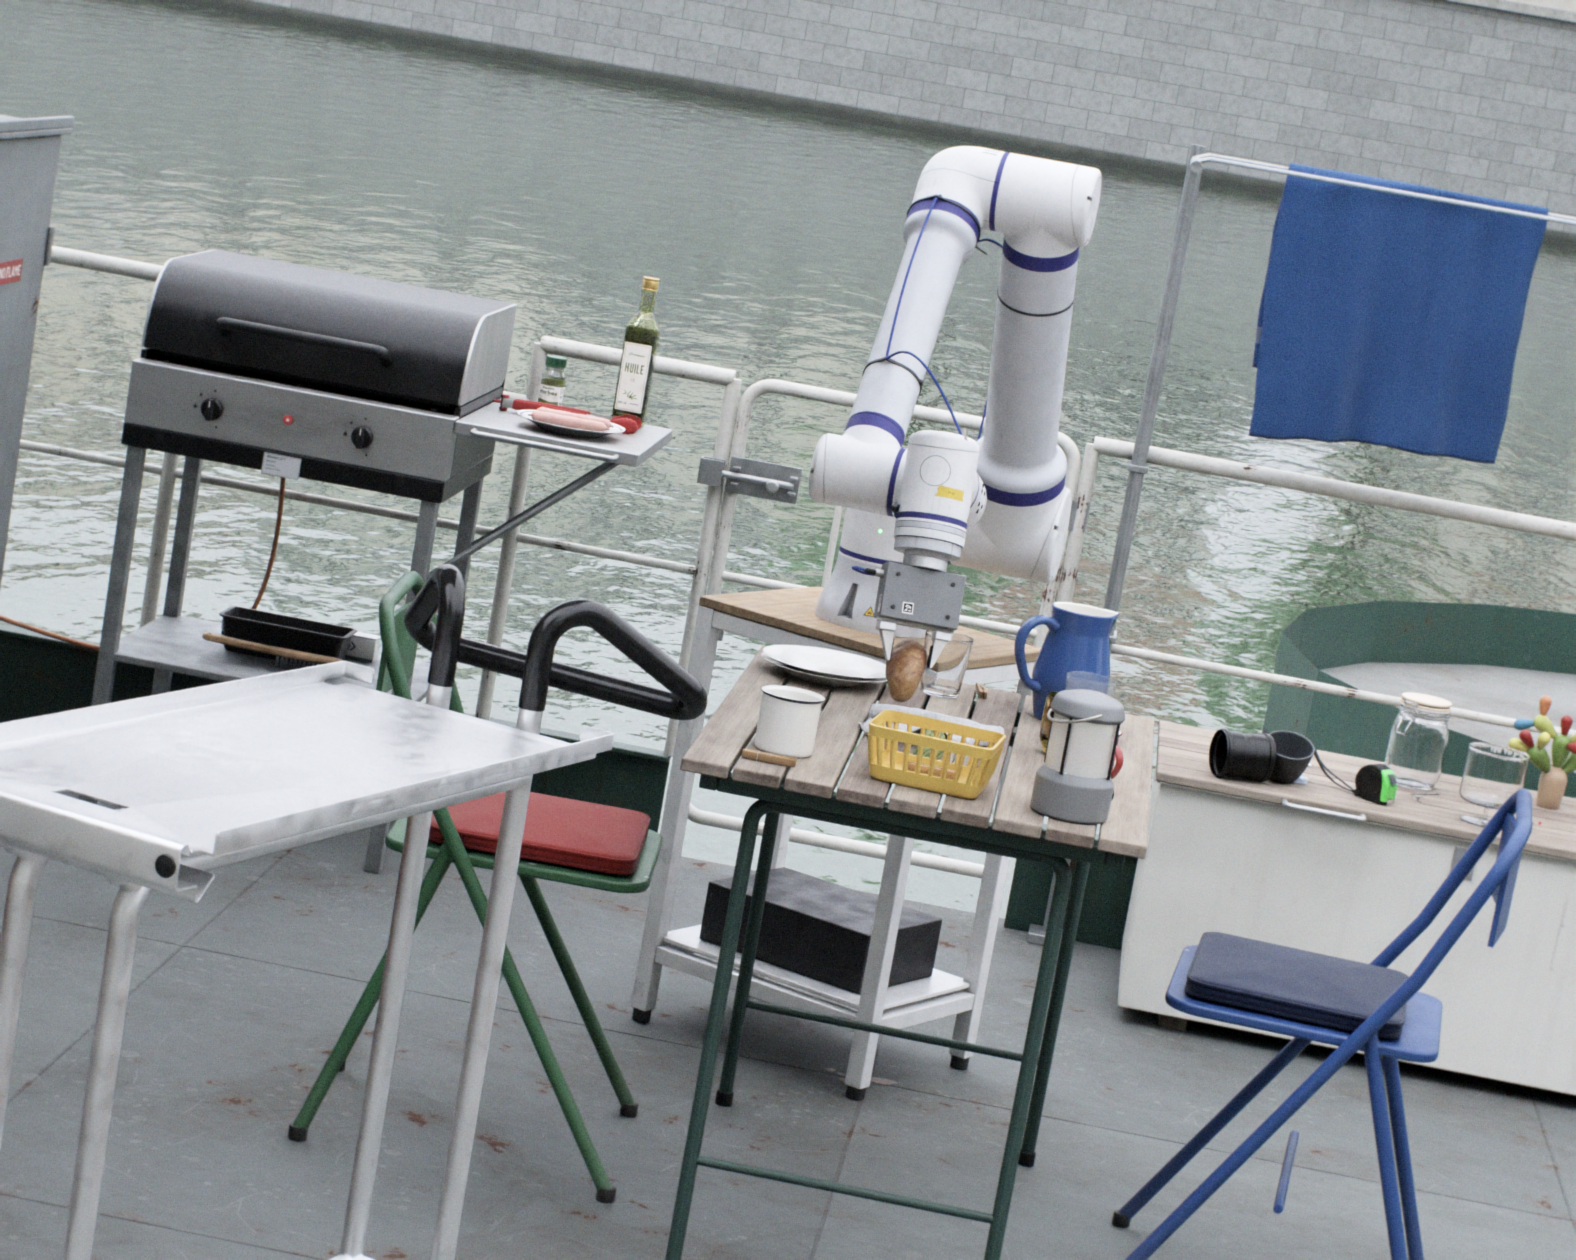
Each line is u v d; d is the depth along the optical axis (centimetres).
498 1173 529.1
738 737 500.2
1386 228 681.0
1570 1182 616.2
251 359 671.5
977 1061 626.9
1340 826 656.1
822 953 602.0
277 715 378.7
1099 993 684.8
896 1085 605.1
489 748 380.4
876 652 585.2
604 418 691.6
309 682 395.6
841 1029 632.0
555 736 723.6
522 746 384.0
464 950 640.4
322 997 598.8
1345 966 527.7
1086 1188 568.6
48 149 654.4
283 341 671.0
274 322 671.8
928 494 514.0
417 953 633.5
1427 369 684.1
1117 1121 606.3
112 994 331.2
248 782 348.4
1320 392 686.4
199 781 345.5
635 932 671.4
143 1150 513.3
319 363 670.3
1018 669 547.1
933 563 515.0
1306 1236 563.8
